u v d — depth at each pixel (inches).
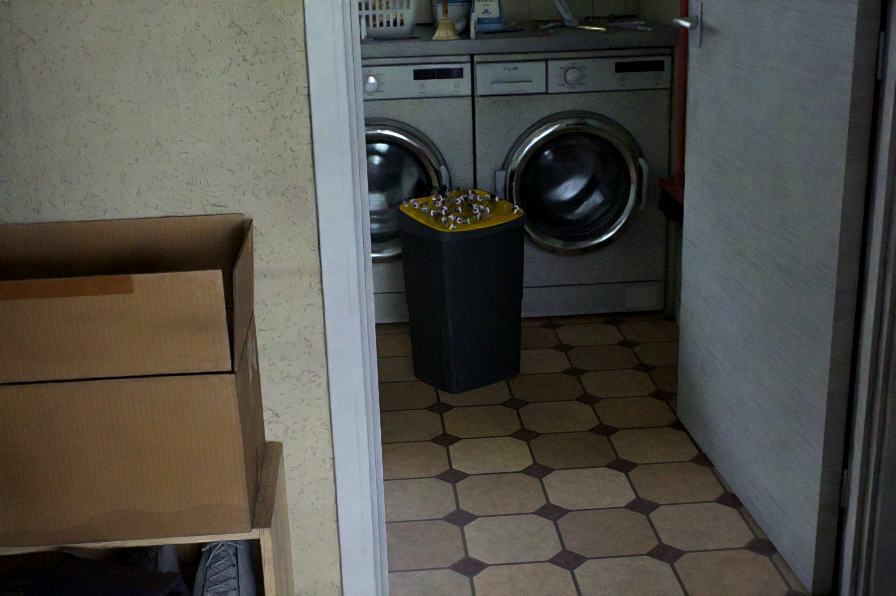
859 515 79.17
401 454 110.09
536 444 111.27
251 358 65.91
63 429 59.09
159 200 67.86
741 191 93.60
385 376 129.27
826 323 79.00
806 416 83.40
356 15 66.37
